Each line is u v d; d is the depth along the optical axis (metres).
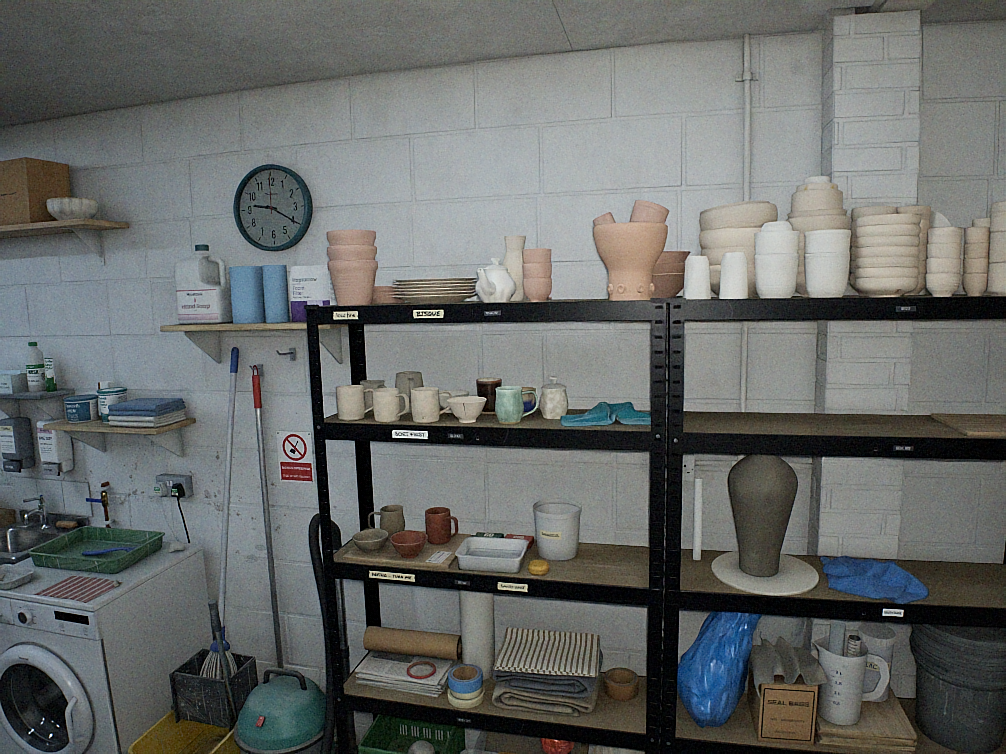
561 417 1.875
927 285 1.537
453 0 1.656
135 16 1.652
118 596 2.164
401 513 2.121
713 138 1.987
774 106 1.933
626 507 2.206
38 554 2.336
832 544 1.920
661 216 1.653
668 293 1.840
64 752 2.132
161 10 1.627
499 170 2.155
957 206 1.850
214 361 2.513
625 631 2.266
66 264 2.626
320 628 2.563
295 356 2.420
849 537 1.908
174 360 2.558
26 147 2.603
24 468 2.756
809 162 1.932
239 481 2.561
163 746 2.256
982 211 1.836
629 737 1.827
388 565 1.947
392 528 2.099
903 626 2.041
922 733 1.749
